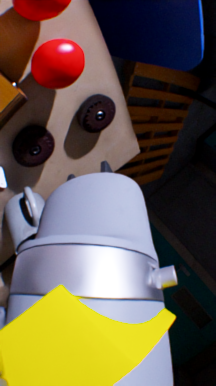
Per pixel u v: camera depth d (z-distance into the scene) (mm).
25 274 57
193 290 1527
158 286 68
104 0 196
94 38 164
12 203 254
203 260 1888
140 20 206
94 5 217
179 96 1254
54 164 275
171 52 232
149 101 1275
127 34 253
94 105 220
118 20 230
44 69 130
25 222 232
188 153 2330
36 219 219
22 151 204
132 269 61
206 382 900
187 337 1290
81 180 104
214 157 2124
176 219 2237
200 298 1460
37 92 180
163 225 2252
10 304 52
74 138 264
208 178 2327
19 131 201
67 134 251
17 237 222
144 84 1127
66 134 250
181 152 2180
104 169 127
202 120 1952
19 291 53
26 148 205
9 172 231
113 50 317
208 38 1034
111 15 226
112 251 62
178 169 2481
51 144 228
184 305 1703
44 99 192
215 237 1961
